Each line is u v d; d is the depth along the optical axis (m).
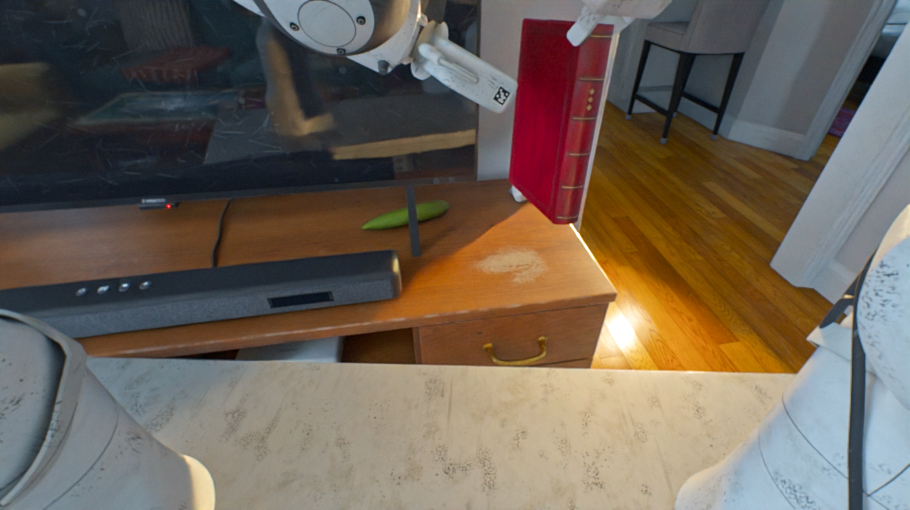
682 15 2.888
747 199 2.168
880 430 0.211
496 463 0.414
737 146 2.748
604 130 2.938
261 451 0.419
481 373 0.501
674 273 1.663
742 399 0.479
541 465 0.414
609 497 0.391
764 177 2.381
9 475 0.228
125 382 0.481
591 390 0.485
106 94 0.593
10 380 0.216
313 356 0.804
